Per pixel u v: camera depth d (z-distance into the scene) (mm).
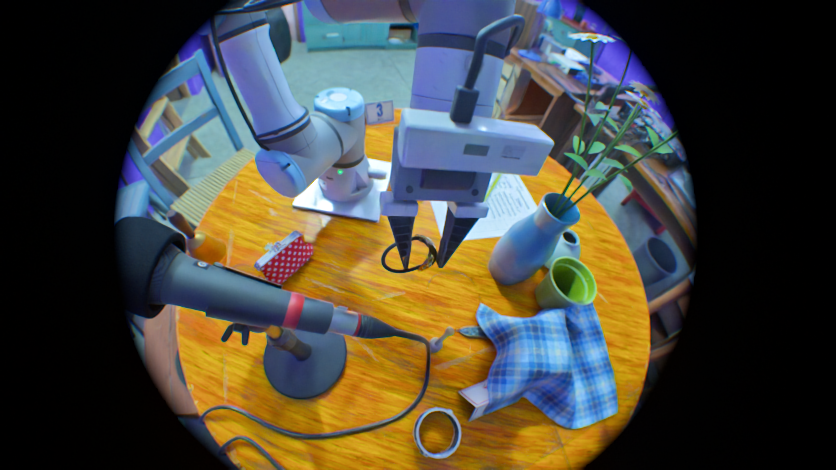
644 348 449
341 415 351
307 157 375
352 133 446
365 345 412
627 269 560
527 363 339
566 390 347
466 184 195
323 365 371
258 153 356
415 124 127
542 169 731
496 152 142
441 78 155
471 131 132
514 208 625
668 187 798
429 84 161
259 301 171
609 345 450
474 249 543
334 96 431
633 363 431
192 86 2025
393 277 486
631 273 554
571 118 1269
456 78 152
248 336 189
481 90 158
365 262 497
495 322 406
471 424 361
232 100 2070
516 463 332
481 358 419
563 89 1127
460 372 403
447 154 140
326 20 192
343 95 435
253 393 350
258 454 304
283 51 2456
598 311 490
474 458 334
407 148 134
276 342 263
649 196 875
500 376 346
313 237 516
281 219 531
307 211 551
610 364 426
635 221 1767
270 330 243
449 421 361
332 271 479
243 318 166
